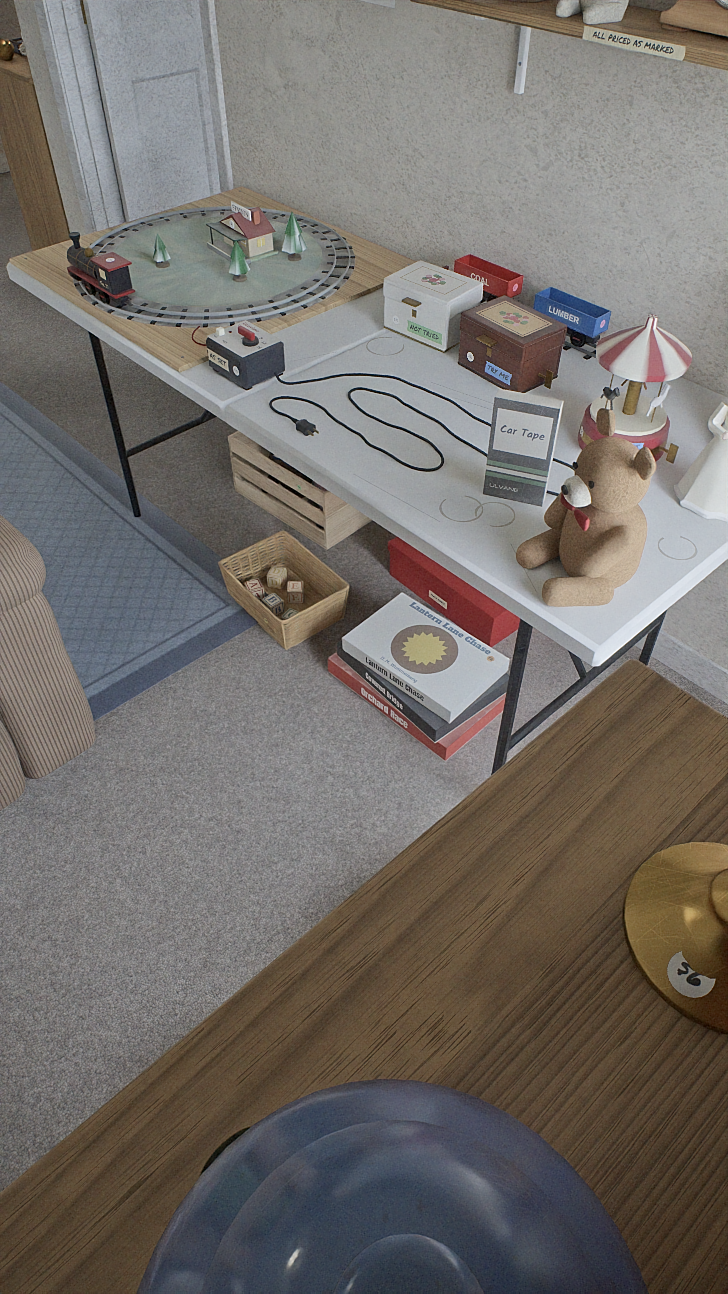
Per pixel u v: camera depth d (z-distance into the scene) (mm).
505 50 1706
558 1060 347
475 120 1837
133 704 2136
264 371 1727
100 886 1800
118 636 2288
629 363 1421
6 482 2759
